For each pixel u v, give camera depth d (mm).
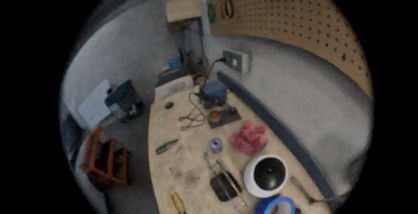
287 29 157
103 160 642
